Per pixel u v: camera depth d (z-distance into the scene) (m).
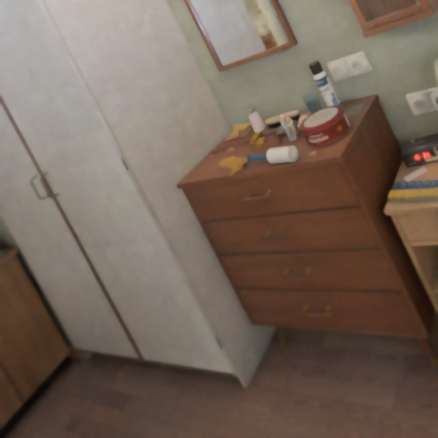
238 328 1.824
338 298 1.567
